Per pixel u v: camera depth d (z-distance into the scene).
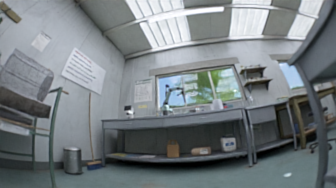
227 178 0.922
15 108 0.459
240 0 1.658
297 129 1.191
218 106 1.558
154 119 1.650
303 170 0.442
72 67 1.522
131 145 2.233
